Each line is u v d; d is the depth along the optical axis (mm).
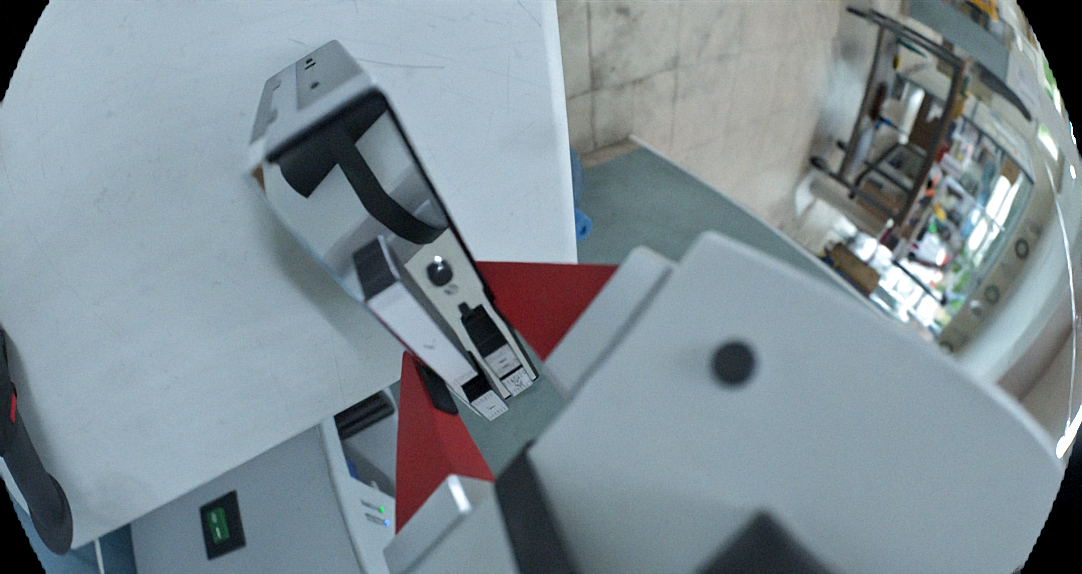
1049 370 1255
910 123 3962
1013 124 2460
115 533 256
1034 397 1423
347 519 272
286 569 242
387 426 626
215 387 155
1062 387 828
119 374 116
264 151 53
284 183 57
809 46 1584
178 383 140
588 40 1041
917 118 3480
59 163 60
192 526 260
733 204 1080
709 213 1066
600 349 70
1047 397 1117
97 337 101
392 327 79
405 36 114
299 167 56
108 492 136
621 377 55
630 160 1279
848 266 4386
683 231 1030
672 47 1202
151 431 142
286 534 263
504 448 716
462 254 88
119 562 228
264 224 128
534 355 842
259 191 55
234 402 167
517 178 180
